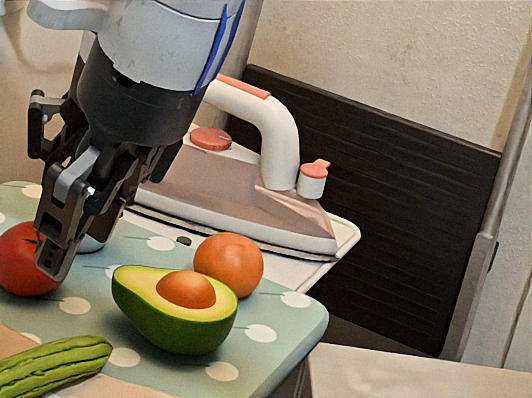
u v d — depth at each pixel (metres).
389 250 1.586
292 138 1.256
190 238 1.287
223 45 0.761
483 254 1.523
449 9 1.537
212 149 1.287
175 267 1.187
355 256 1.603
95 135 0.780
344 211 1.600
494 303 1.639
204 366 1.052
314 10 1.614
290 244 1.280
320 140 1.600
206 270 1.129
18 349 1.022
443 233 1.555
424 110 1.594
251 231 1.281
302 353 1.121
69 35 1.384
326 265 1.285
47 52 1.355
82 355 0.977
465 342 1.596
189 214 1.290
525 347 1.623
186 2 0.724
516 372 1.354
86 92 0.778
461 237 1.549
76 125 1.101
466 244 1.548
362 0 1.581
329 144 1.597
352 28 1.600
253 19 1.596
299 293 1.187
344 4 1.594
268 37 1.654
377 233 1.588
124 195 0.873
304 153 1.610
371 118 1.571
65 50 1.388
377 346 1.737
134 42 0.741
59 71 1.392
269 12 1.642
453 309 1.568
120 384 1.005
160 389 1.012
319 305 1.175
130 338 1.068
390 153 1.568
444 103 1.579
